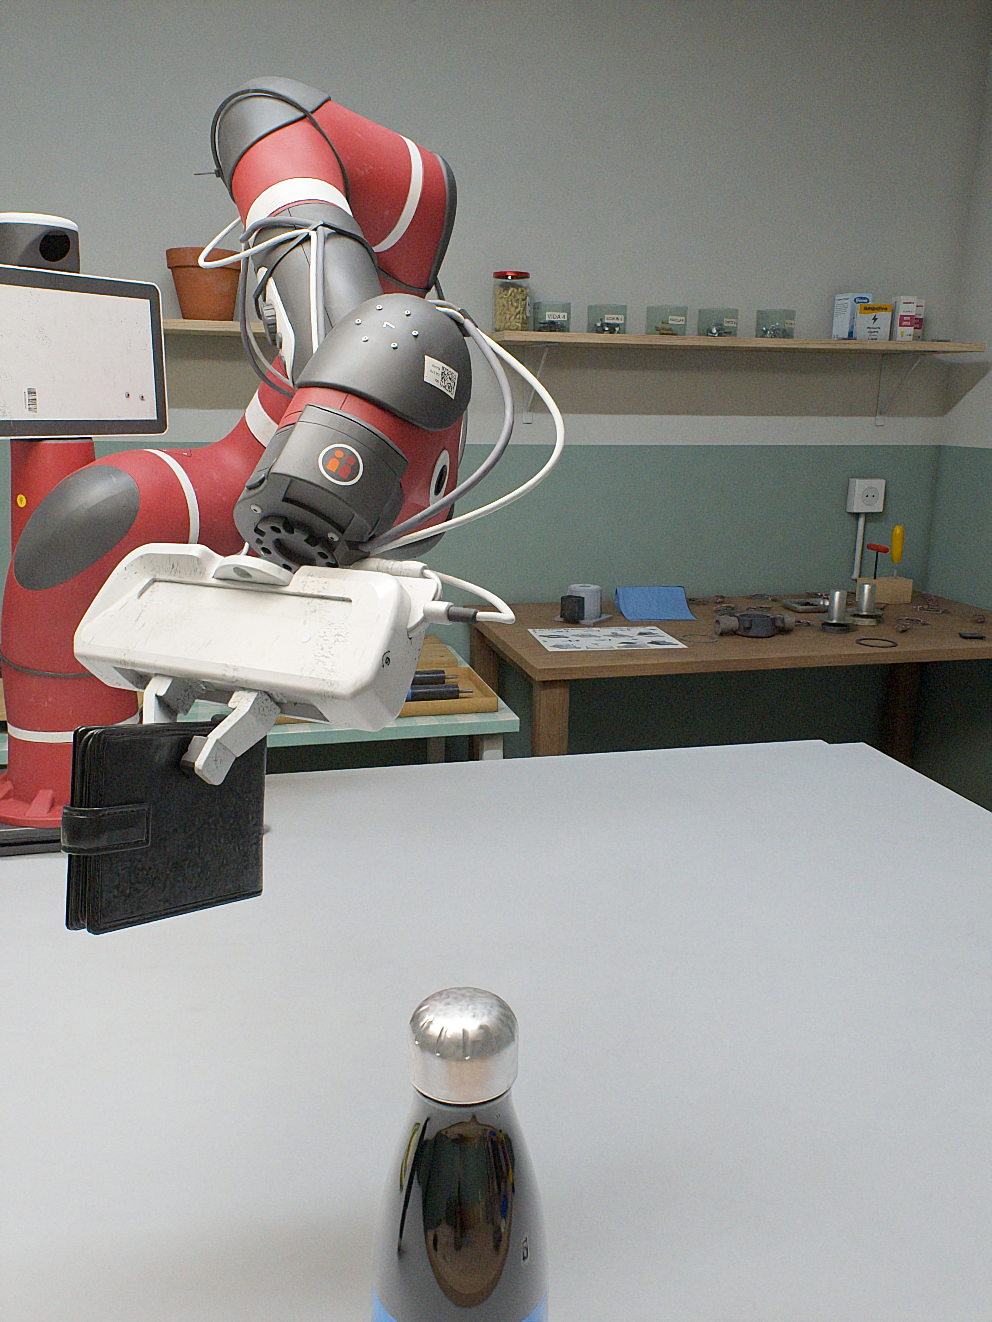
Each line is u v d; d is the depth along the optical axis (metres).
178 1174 0.695
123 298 1.163
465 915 1.038
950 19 2.662
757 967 0.954
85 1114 0.751
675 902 1.073
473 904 1.061
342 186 0.916
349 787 1.369
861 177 2.697
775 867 1.157
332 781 1.389
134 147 2.290
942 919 1.050
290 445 0.555
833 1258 0.638
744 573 2.867
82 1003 0.884
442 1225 0.392
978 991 0.925
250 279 2.403
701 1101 0.773
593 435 2.678
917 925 1.037
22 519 1.132
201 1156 0.711
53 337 1.103
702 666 2.164
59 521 1.064
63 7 2.206
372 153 0.960
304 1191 0.681
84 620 0.598
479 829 1.243
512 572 2.707
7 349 1.066
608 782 1.401
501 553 2.689
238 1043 0.832
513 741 2.813
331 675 0.510
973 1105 0.777
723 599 2.810
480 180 2.475
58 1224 0.654
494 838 1.219
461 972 0.937
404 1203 0.400
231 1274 0.619
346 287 0.820
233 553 1.207
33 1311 0.595
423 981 0.922
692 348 2.613
